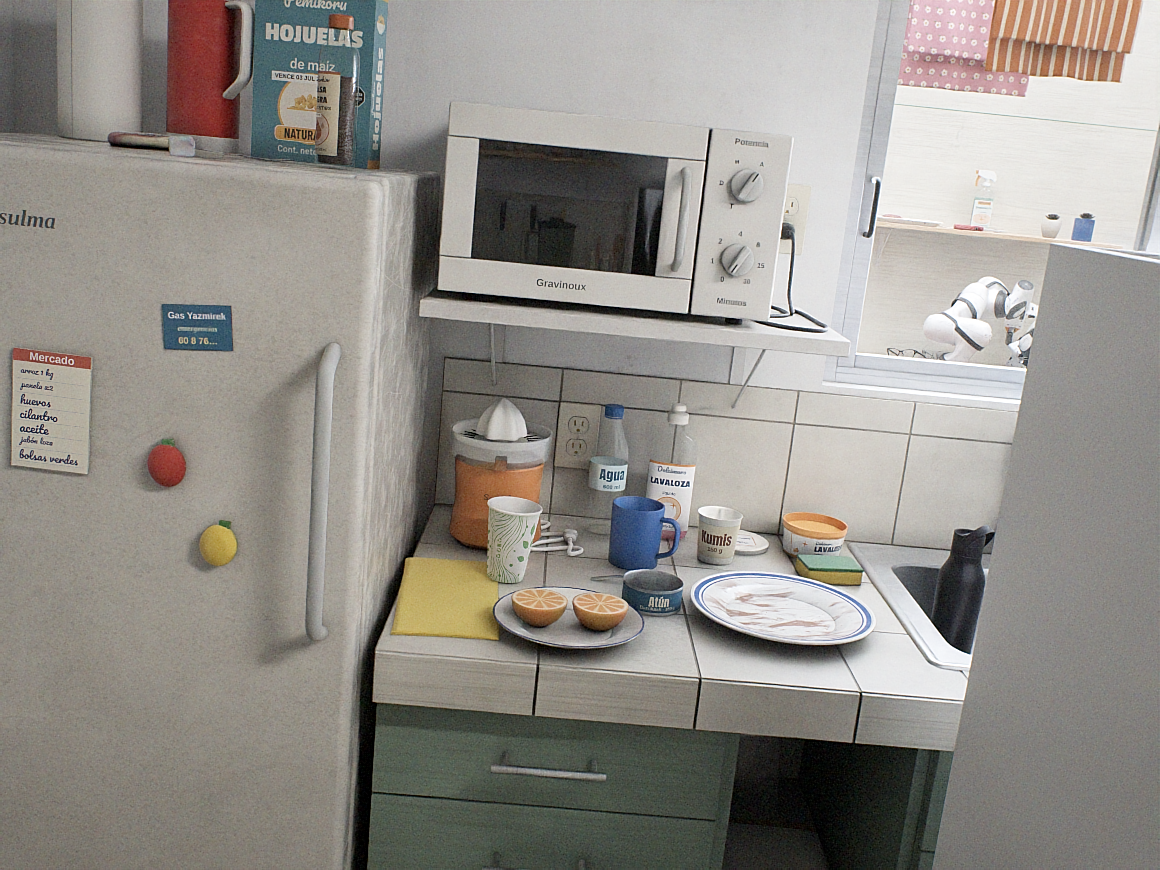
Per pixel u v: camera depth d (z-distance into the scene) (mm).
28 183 1238
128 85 1630
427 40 1820
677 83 1839
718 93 1843
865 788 1706
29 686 1375
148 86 1832
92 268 1260
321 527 1280
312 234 1254
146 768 1401
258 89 1604
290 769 1404
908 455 1976
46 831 1420
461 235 1524
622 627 1509
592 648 1468
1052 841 1045
